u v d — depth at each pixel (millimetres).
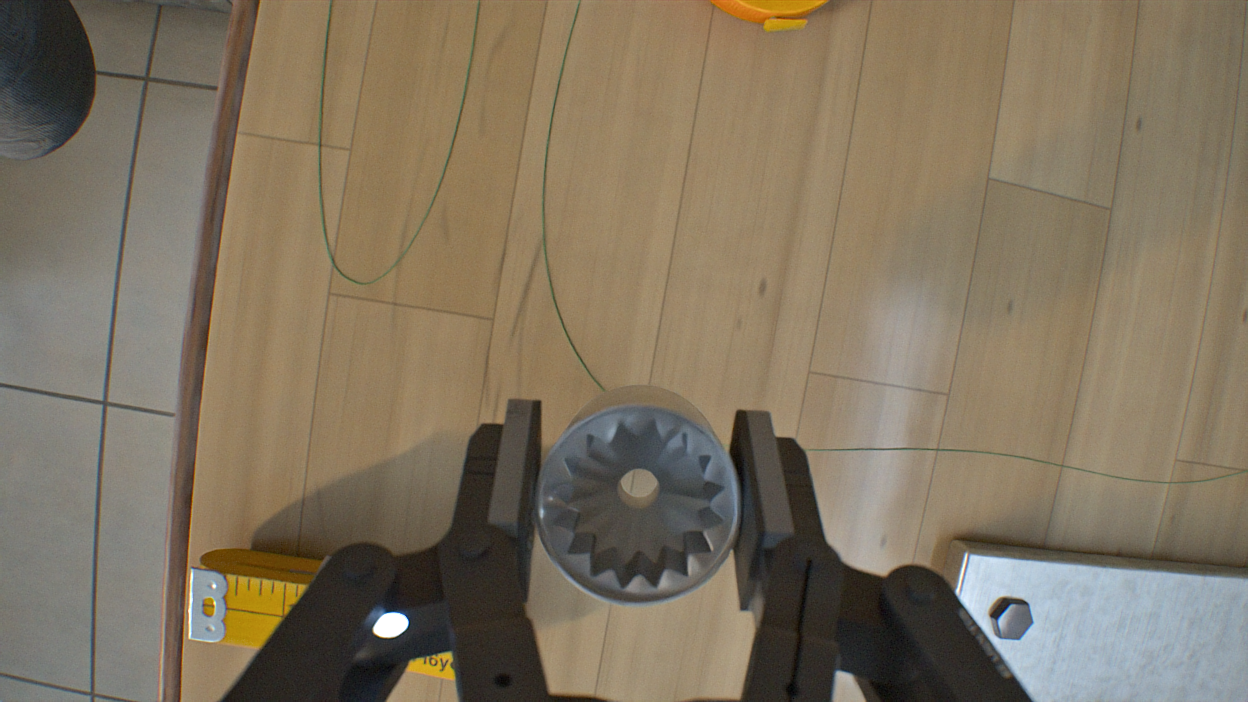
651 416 172
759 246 249
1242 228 268
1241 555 283
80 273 1016
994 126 254
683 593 172
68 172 1000
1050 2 251
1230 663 275
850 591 151
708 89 242
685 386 251
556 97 238
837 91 247
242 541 241
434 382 243
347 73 230
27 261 1006
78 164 1001
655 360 249
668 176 244
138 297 1029
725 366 252
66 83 466
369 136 233
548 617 255
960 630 138
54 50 443
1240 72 262
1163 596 267
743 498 172
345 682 146
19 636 1056
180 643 243
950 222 255
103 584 1063
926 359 259
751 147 246
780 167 247
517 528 155
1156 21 256
